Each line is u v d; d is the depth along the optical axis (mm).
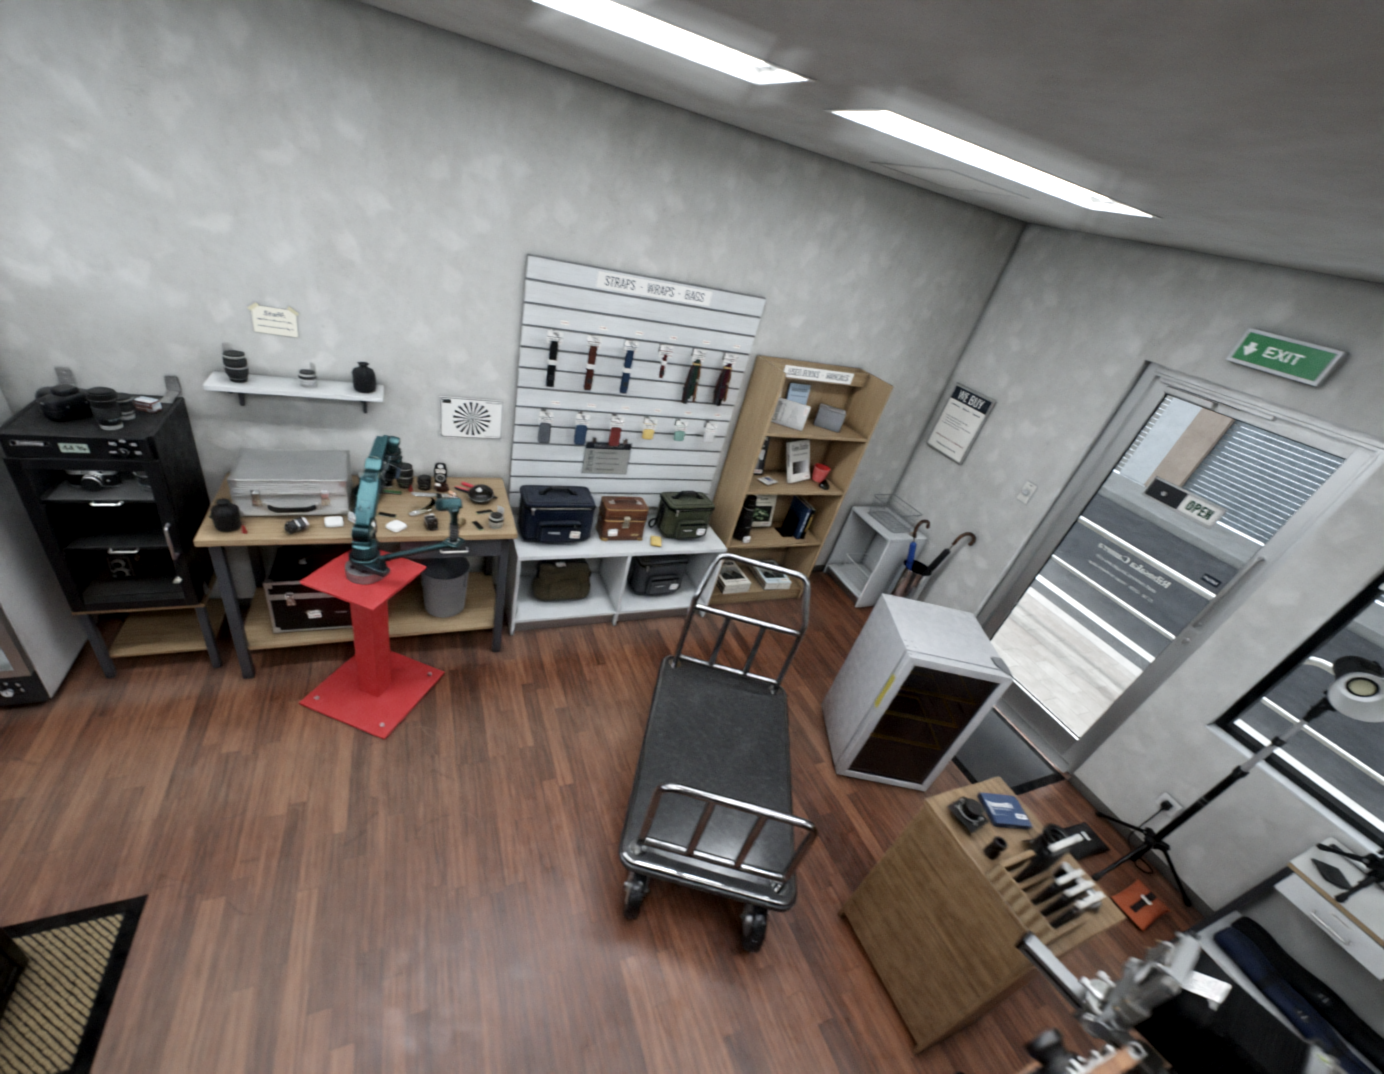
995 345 3483
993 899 1639
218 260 2082
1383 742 4412
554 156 2271
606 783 2517
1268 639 2399
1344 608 2250
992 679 2421
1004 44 816
